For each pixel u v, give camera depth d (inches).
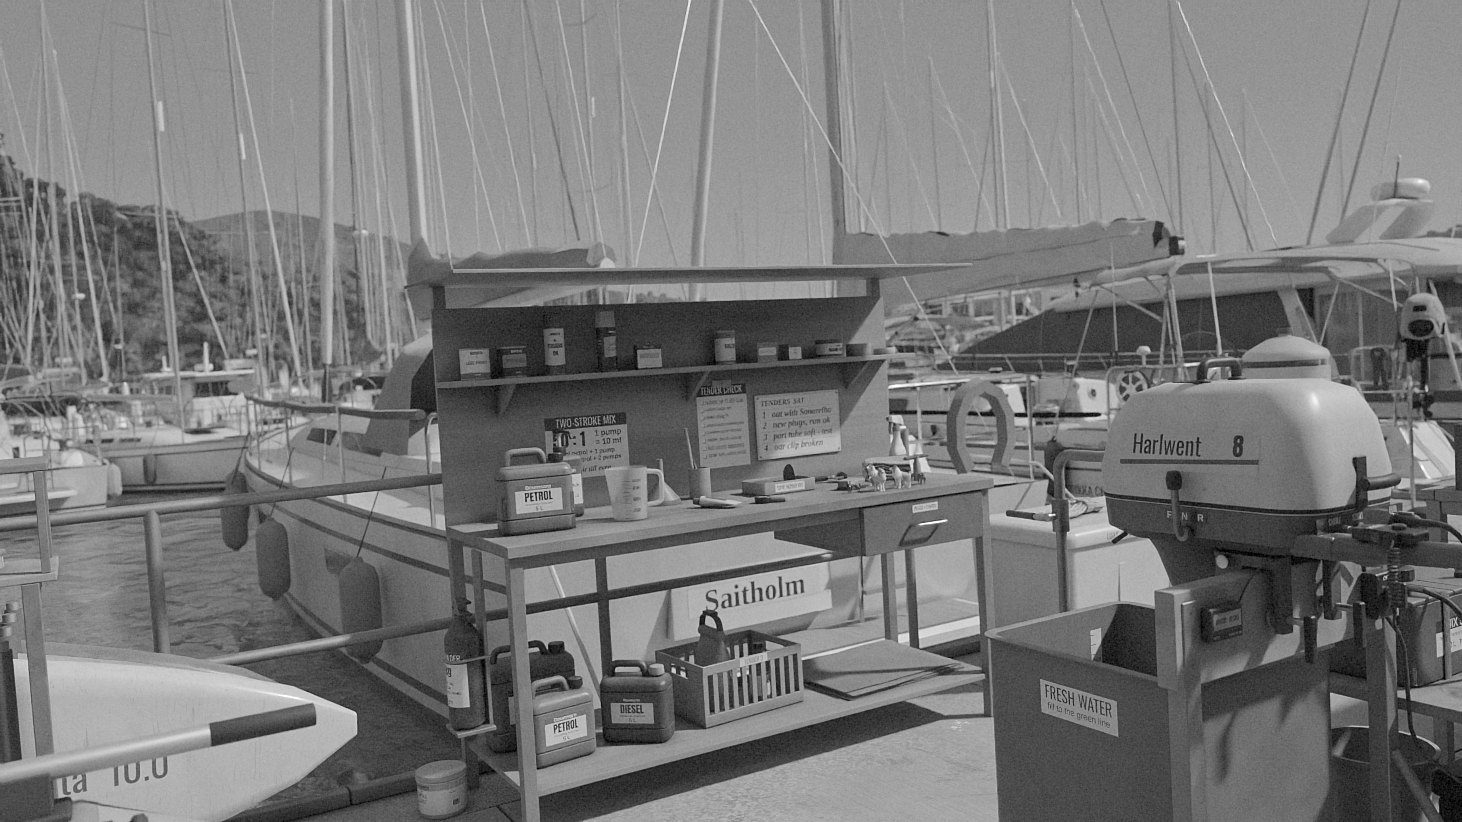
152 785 106.73
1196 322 528.66
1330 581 81.86
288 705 112.85
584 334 149.58
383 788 141.10
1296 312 480.85
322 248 578.31
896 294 523.69
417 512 259.33
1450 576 98.40
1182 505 82.63
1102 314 574.33
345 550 272.75
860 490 151.58
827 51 564.35
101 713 104.43
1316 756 87.40
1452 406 419.68
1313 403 76.57
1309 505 75.24
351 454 362.95
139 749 59.39
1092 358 577.55
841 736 153.97
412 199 440.49
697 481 152.04
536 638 197.24
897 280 523.01
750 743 153.32
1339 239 497.94
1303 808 86.59
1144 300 544.73
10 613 112.50
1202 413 81.67
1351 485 76.40
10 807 55.96
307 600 322.64
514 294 355.46
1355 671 94.67
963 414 242.53
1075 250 430.22
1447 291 530.08
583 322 149.49
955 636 229.35
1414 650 90.88
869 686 152.46
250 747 111.03
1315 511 75.20
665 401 155.83
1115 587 172.85
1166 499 83.77
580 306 149.25
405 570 238.01
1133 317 558.58
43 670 99.27
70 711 103.15
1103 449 348.40
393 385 324.21
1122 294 557.03
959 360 669.78
